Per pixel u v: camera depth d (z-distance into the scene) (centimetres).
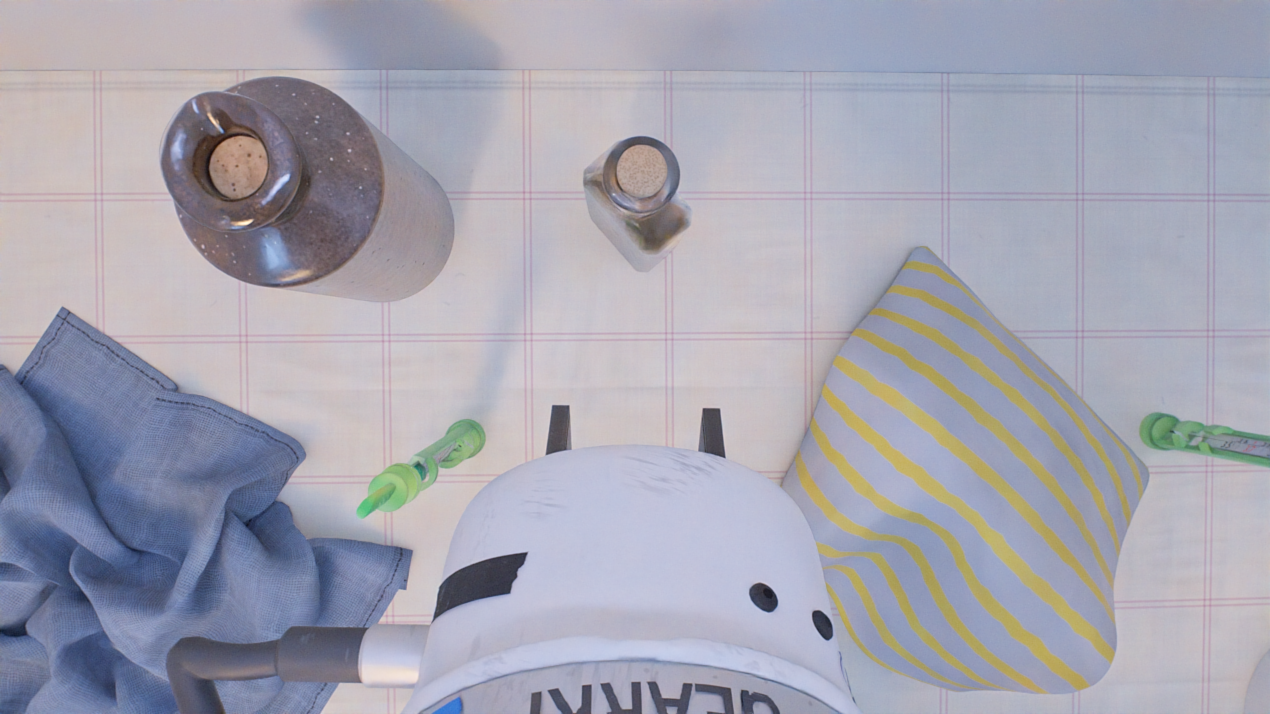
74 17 30.9
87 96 37.1
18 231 37.1
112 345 37.2
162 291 37.4
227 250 25.4
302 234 25.1
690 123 38.1
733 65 37.3
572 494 14.2
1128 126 38.8
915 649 35.4
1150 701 39.3
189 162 22.6
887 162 38.4
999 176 38.6
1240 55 35.8
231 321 37.5
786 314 38.4
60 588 35.6
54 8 30.0
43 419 35.9
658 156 24.6
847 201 38.4
